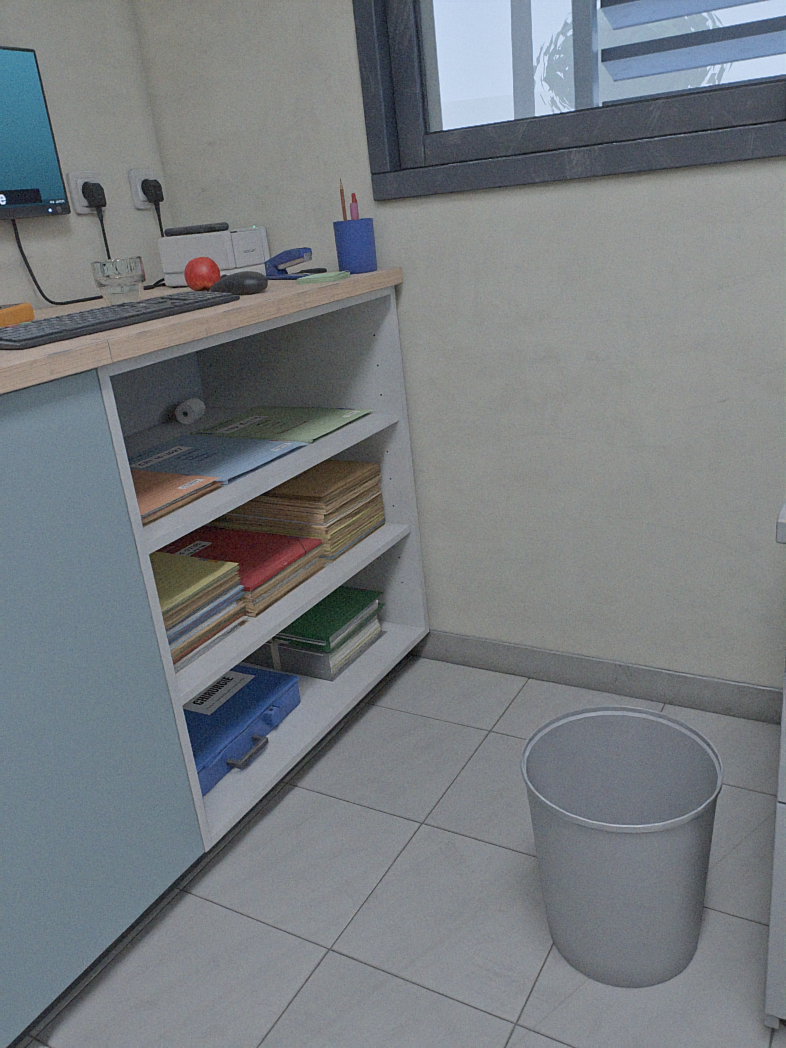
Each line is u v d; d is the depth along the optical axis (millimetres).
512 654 1973
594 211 1551
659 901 1128
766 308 1469
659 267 1530
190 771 1377
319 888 1436
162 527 1326
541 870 1235
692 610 1729
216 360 2072
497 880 1411
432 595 2038
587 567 1811
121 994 1279
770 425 1532
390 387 1858
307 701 1797
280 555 1701
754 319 1484
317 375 1941
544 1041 1139
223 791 1546
